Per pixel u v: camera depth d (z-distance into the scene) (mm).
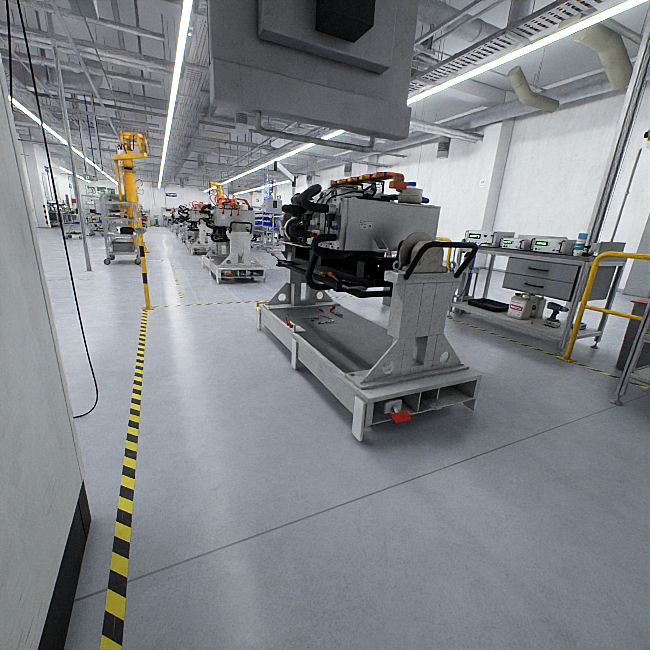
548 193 8035
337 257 1935
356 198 1773
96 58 5687
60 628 821
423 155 11597
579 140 7366
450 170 10606
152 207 29072
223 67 684
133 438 1621
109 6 5767
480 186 9182
